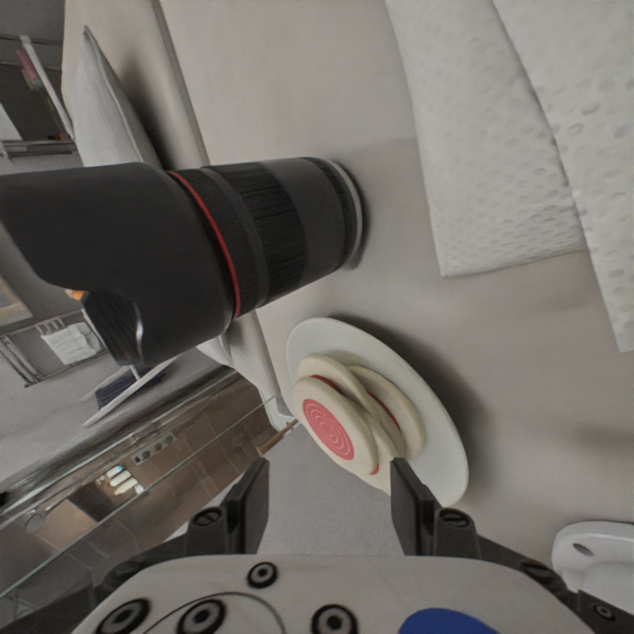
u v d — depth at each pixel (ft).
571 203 0.191
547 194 0.193
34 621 0.201
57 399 6.804
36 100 5.276
